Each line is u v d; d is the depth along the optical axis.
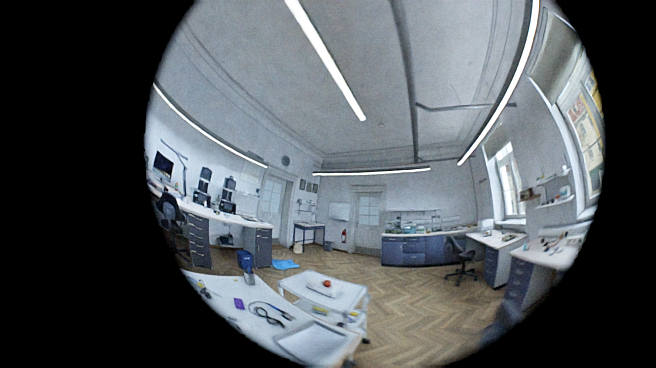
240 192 1.829
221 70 1.215
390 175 4.202
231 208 1.369
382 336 0.399
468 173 3.457
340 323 0.359
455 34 1.135
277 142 3.201
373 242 3.547
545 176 0.760
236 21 0.645
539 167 0.897
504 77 1.402
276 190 3.258
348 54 1.547
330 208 4.224
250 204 2.092
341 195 4.355
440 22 1.046
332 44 1.396
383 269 2.326
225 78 1.421
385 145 3.943
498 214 1.951
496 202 2.090
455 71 1.640
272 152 3.004
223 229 1.158
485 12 0.719
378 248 3.413
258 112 2.502
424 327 0.462
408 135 3.395
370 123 2.990
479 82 1.702
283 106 2.424
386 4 0.944
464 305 0.633
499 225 1.826
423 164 4.042
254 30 0.918
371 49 1.485
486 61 1.337
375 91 2.157
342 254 3.194
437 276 1.696
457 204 3.188
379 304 1.040
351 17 1.088
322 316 0.414
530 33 0.280
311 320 0.220
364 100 2.355
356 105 1.684
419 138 3.510
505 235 1.242
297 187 3.722
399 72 1.796
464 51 1.314
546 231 0.454
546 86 0.612
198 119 1.035
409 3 0.906
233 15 0.532
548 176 0.702
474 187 3.216
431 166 3.935
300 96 2.214
